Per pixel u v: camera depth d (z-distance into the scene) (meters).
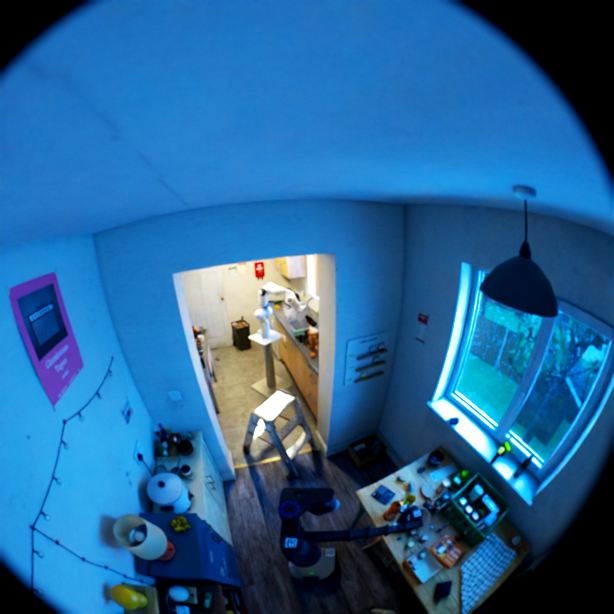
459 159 0.298
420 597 0.315
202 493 1.125
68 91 0.065
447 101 0.124
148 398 1.497
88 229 0.858
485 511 0.596
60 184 0.244
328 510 0.666
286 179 0.690
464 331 1.284
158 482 0.972
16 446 0.299
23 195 0.192
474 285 1.148
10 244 0.399
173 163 0.366
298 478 1.978
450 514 0.752
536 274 0.317
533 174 0.188
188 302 4.311
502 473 0.679
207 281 4.269
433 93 0.120
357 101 0.181
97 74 0.067
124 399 1.213
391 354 1.899
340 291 1.565
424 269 1.423
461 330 1.277
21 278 0.476
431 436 1.444
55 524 0.274
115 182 0.368
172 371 1.472
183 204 0.944
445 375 1.394
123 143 0.214
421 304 1.517
